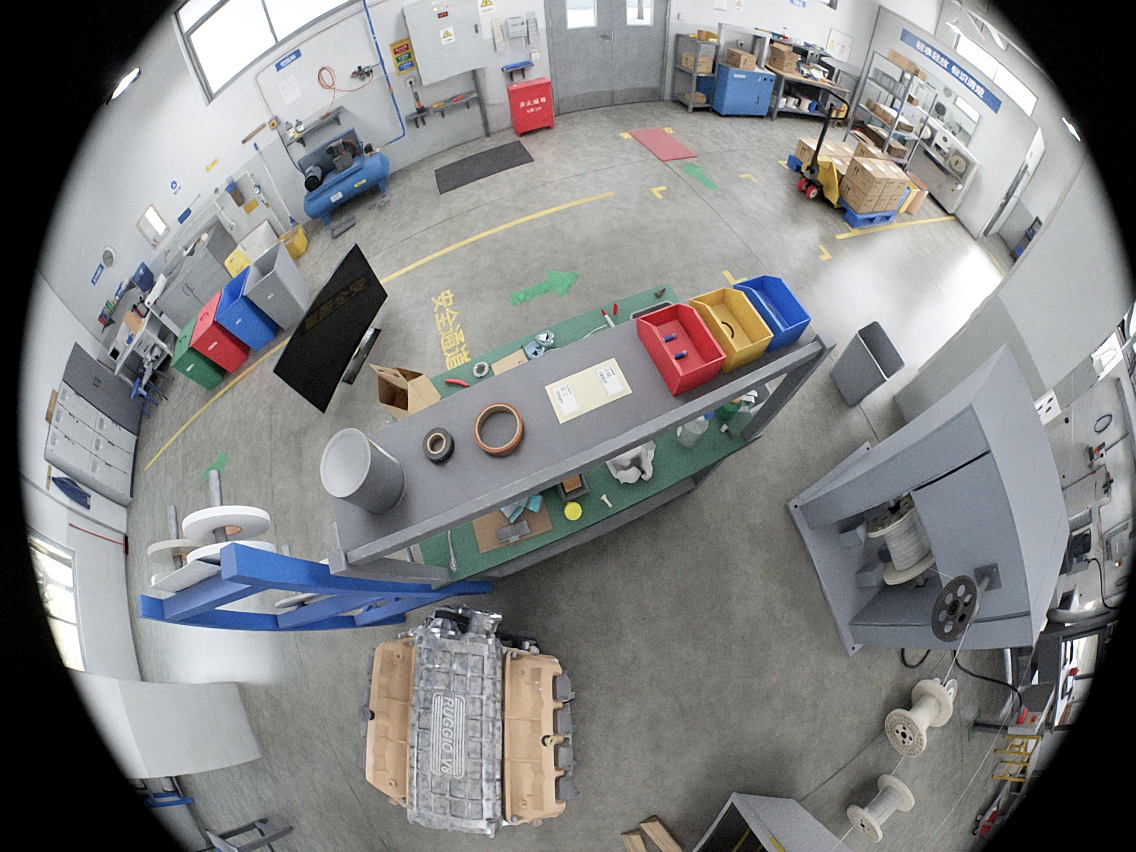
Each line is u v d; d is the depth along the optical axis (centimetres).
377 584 73.8
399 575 69.1
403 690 99.1
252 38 97.5
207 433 213.2
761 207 275.9
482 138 343.4
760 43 300.5
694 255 249.4
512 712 101.8
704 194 281.2
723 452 109.9
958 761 75.3
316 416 212.2
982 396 62.3
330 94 208.1
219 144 159.5
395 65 220.8
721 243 254.8
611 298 234.8
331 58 174.6
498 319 232.2
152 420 227.8
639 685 149.4
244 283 196.8
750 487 184.4
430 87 262.6
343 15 140.6
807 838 65.2
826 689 136.1
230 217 234.6
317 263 278.5
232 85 119.9
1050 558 36.9
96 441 125.9
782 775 118.0
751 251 252.3
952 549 75.1
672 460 109.8
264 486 193.2
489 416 67.8
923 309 233.0
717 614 160.6
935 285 247.3
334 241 289.2
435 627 109.5
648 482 107.6
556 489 107.9
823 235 263.9
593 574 172.1
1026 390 61.9
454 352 224.1
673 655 154.3
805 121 383.6
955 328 225.6
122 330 171.9
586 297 235.9
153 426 223.9
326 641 155.5
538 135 335.7
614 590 168.6
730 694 143.3
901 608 115.7
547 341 122.8
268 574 39.8
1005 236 319.8
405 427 67.7
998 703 82.5
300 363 176.3
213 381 226.8
